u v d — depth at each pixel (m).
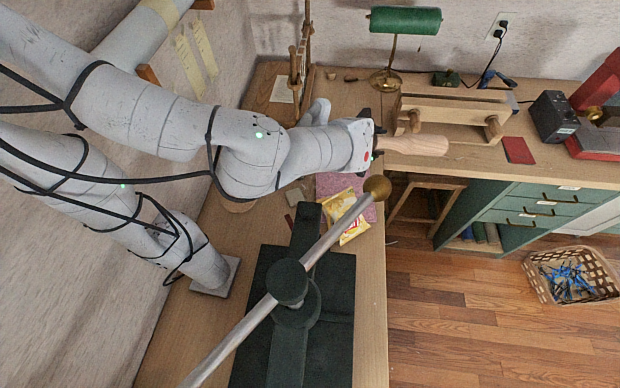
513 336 1.489
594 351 1.445
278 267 0.337
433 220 1.626
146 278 0.680
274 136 0.281
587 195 1.064
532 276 1.588
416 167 1.018
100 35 0.487
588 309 1.556
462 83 1.272
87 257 0.505
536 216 1.238
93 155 0.343
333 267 0.655
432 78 1.271
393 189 2.018
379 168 1.009
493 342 1.475
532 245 1.768
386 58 1.300
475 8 1.079
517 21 1.100
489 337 1.488
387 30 0.993
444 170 1.012
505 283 1.641
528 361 1.425
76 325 0.496
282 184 0.354
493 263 1.708
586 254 1.660
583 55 1.178
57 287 0.453
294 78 0.929
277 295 0.319
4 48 0.236
